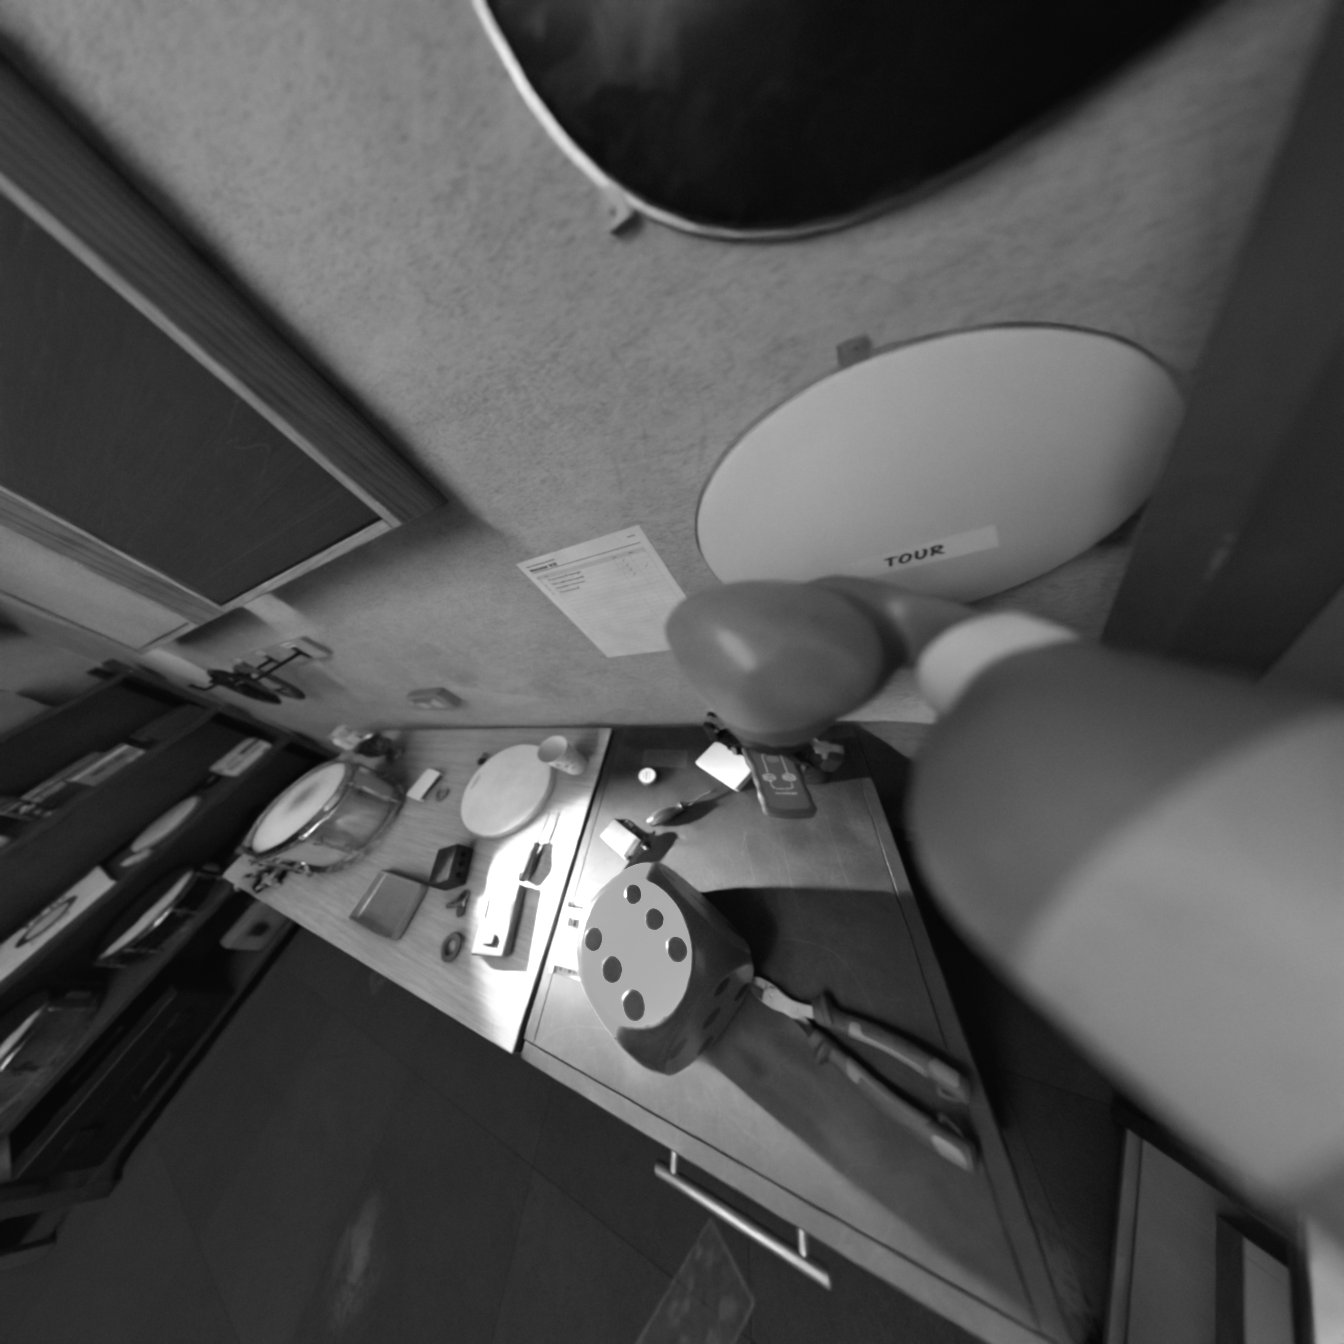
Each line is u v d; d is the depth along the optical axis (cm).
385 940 69.0
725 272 26.5
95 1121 119.5
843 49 18.2
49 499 55.5
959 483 31.9
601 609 59.0
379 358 36.6
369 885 78.9
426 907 71.1
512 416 38.1
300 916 82.4
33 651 162.2
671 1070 36.1
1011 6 16.5
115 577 73.6
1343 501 17.1
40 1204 109.3
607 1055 44.3
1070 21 16.5
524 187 25.4
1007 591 40.8
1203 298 22.7
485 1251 80.4
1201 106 18.2
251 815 184.1
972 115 18.8
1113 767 8.4
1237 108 18.1
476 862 74.9
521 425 38.6
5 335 34.6
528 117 23.1
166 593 78.8
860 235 23.8
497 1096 99.7
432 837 85.6
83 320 31.7
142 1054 129.8
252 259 32.4
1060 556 34.8
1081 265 22.7
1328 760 7.0
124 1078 125.7
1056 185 20.8
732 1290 66.3
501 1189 86.4
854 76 18.7
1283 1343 41.5
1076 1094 68.0
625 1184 80.0
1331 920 5.8
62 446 45.3
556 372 34.0
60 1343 95.4
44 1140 113.2
